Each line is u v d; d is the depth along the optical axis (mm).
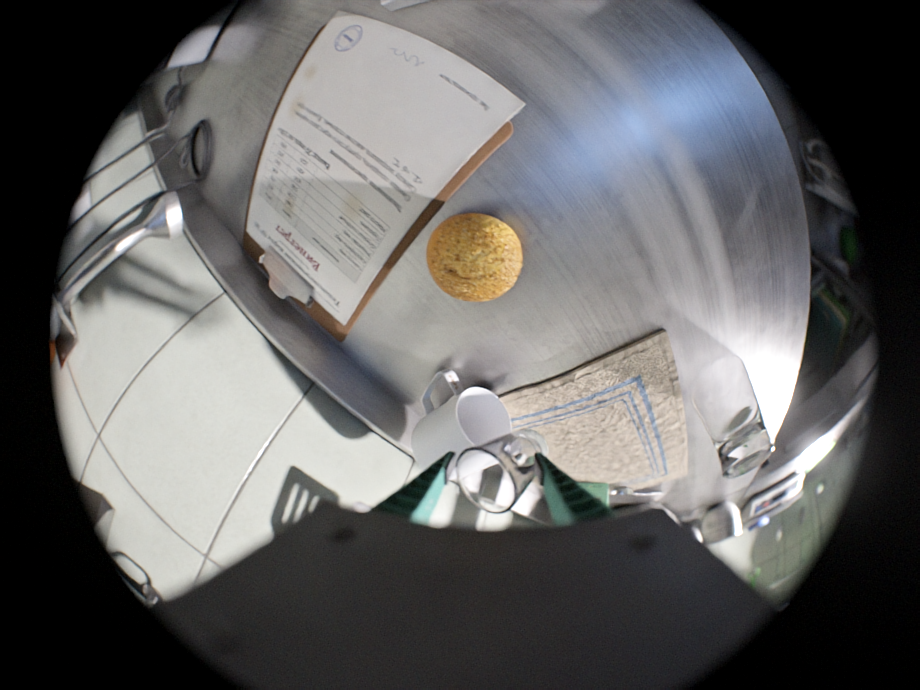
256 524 166
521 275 196
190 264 199
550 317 213
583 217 152
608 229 151
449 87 109
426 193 167
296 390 285
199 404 174
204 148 136
